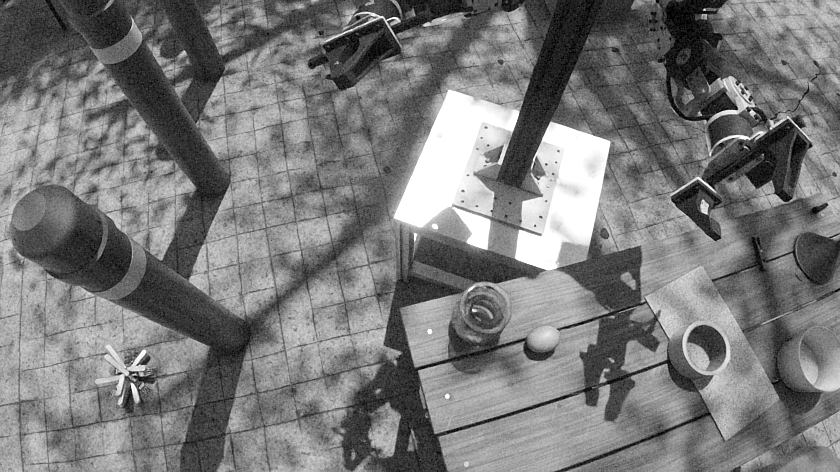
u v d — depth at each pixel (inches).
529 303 31.76
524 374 29.81
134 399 50.57
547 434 28.26
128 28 38.11
